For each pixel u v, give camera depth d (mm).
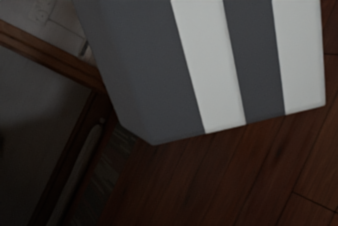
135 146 4061
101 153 4738
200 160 3035
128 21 51
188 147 3248
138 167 3813
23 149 4930
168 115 58
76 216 4528
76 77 3661
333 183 1992
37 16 3614
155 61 54
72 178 4866
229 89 57
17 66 4943
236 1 51
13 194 4904
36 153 4946
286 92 58
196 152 3124
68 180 4878
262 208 2312
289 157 2314
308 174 2147
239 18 52
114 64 54
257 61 55
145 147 3871
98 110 5017
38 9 3637
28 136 4940
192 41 53
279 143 2429
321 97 60
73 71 3658
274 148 2446
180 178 3151
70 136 4990
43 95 4970
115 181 4086
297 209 2105
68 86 5005
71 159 4969
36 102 4959
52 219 4822
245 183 2523
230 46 54
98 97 5020
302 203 2096
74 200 4817
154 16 51
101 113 5020
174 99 57
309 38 54
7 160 4905
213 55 54
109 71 56
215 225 2580
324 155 2114
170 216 3039
